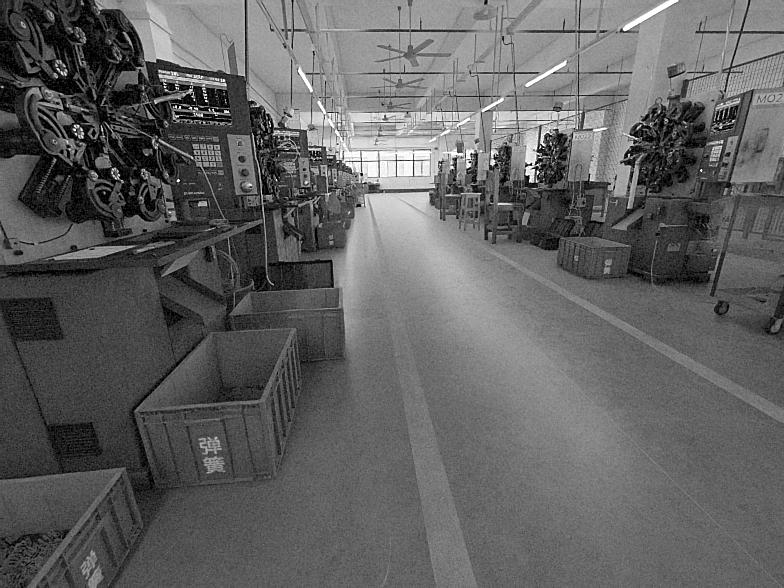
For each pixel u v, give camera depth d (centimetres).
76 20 114.2
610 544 98.9
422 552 97.9
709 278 333.8
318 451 135.2
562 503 111.6
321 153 576.3
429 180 2596.1
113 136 130.4
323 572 93.5
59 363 105.4
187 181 179.2
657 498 112.6
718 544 98.3
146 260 93.9
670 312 262.2
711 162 279.8
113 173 121.1
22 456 114.1
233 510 111.7
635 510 108.8
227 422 115.2
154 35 562.4
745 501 110.9
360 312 275.6
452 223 796.4
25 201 100.7
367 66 1157.8
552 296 302.4
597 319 252.5
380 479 122.0
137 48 136.4
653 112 337.1
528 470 124.4
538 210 568.2
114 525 95.8
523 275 368.1
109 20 124.2
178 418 113.2
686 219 316.2
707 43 862.5
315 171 576.6
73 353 104.8
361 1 583.3
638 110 667.6
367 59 1090.2
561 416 151.8
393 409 158.9
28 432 111.6
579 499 112.9
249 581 91.7
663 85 633.3
